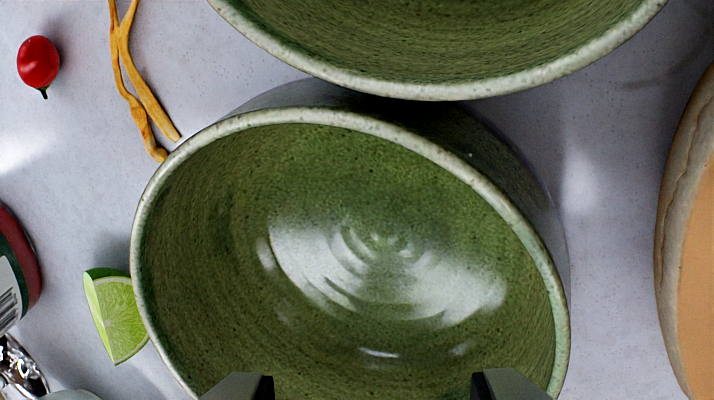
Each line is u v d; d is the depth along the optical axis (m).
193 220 0.182
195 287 0.188
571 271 0.195
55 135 0.246
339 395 0.201
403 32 0.144
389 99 0.131
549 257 0.119
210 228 0.191
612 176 0.177
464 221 0.185
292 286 0.213
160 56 0.211
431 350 0.204
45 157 0.254
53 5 0.218
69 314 0.299
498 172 0.123
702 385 0.141
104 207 0.253
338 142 0.186
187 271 0.184
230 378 0.095
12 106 0.249
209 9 0.197
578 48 0.100
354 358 0.211
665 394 0.203
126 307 0.251
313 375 0.206
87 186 0.252
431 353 0.203
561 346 0.125
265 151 0.188
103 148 0.239
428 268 0.198
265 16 0.123
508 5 0.145
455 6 0.151
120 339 0.255
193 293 0.187
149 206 0.148
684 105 0.160
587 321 0.201
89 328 0.298
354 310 0.212
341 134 0.184
